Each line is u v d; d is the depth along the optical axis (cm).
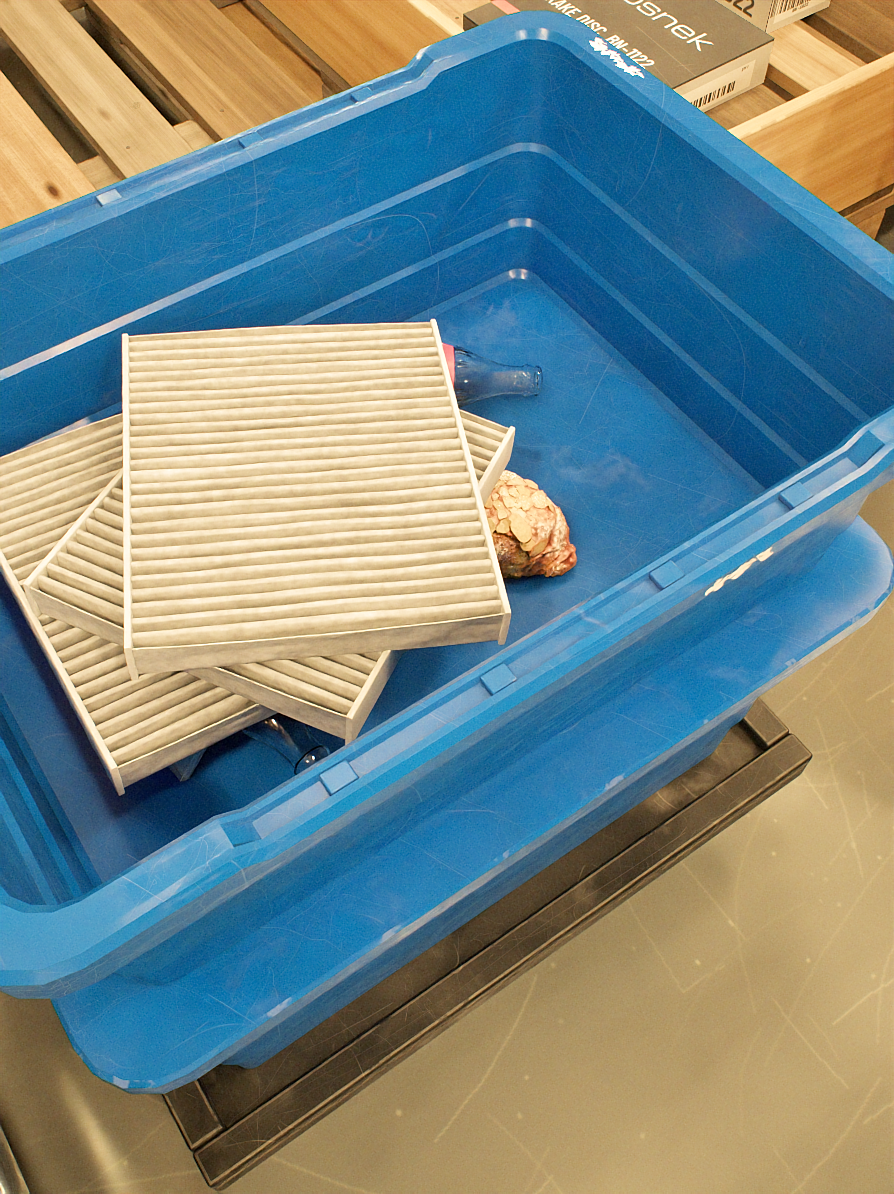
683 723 71.0
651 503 79.8
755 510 56.4
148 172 70.7
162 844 66.4
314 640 59.2
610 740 70.4
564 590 75.9
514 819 67.6
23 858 54.4
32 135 151.5
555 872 97.9
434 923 84.8
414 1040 89.2
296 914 64.9
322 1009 86.5
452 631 60.9
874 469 57.4
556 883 97.3
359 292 84.8
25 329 70.9
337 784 48.3
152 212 70.5
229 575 60.6
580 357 87.6
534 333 89.0
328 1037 90.6
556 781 69.0
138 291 73.9
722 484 80.7
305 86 177.6
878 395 67.9
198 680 62.7
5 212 142.9
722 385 79.3
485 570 62.7
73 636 64.1
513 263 91.8
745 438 79.2
